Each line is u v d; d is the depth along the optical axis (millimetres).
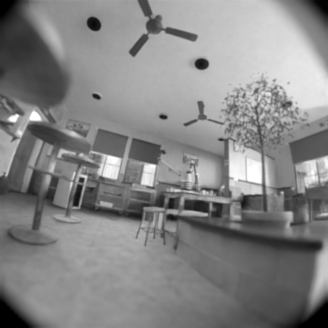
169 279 791
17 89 486
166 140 5315
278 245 463
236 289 571
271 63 1803
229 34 1577
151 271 882
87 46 1992
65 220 1632
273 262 467
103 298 480
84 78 2785
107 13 1442
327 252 363
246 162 3141
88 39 1855
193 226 1176
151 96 3249
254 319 357
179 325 373
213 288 685
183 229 1313
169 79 2677
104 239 1408
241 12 1219
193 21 1508
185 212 2404
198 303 535
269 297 394
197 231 1101
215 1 1174
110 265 852
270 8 1025
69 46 1948
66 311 318
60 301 358
